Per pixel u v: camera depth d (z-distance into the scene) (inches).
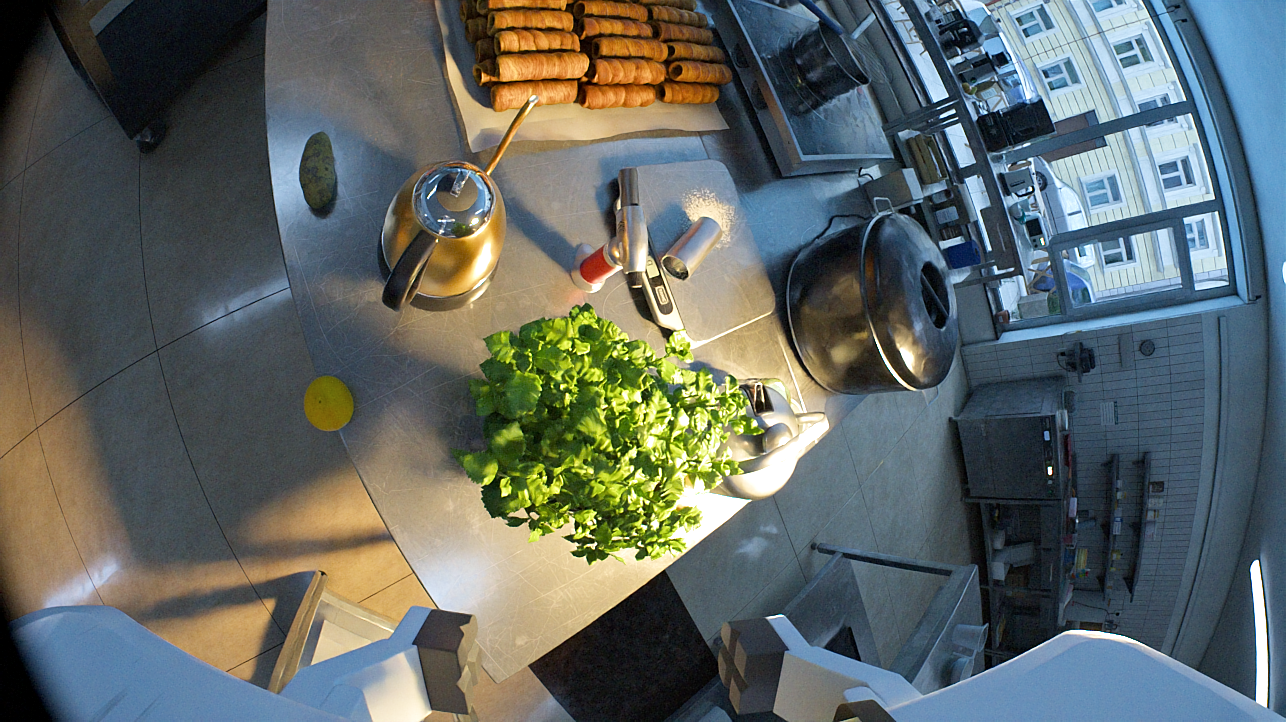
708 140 30.88
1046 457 105.68
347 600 31.46
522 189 21.72
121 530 15.97
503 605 18.41
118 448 17.64
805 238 36.59
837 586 74.07
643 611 58.13
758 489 20.67
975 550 141.64
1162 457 96.34
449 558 17.25
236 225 29.99
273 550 29.86
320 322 14.80
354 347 15.79
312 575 32.31
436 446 17.78
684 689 59.97
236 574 26.00
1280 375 54.31
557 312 22.47
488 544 18.58
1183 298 87.79
